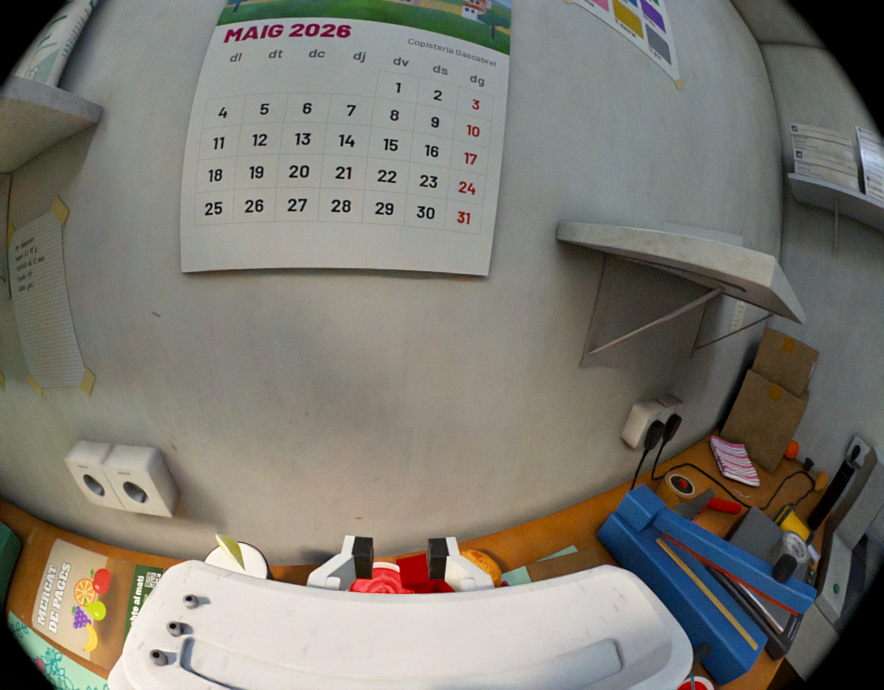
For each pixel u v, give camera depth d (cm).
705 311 48.9
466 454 40.2
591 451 51.2
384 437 35.0
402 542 44.6
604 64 23.8
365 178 23.3
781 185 52.7
